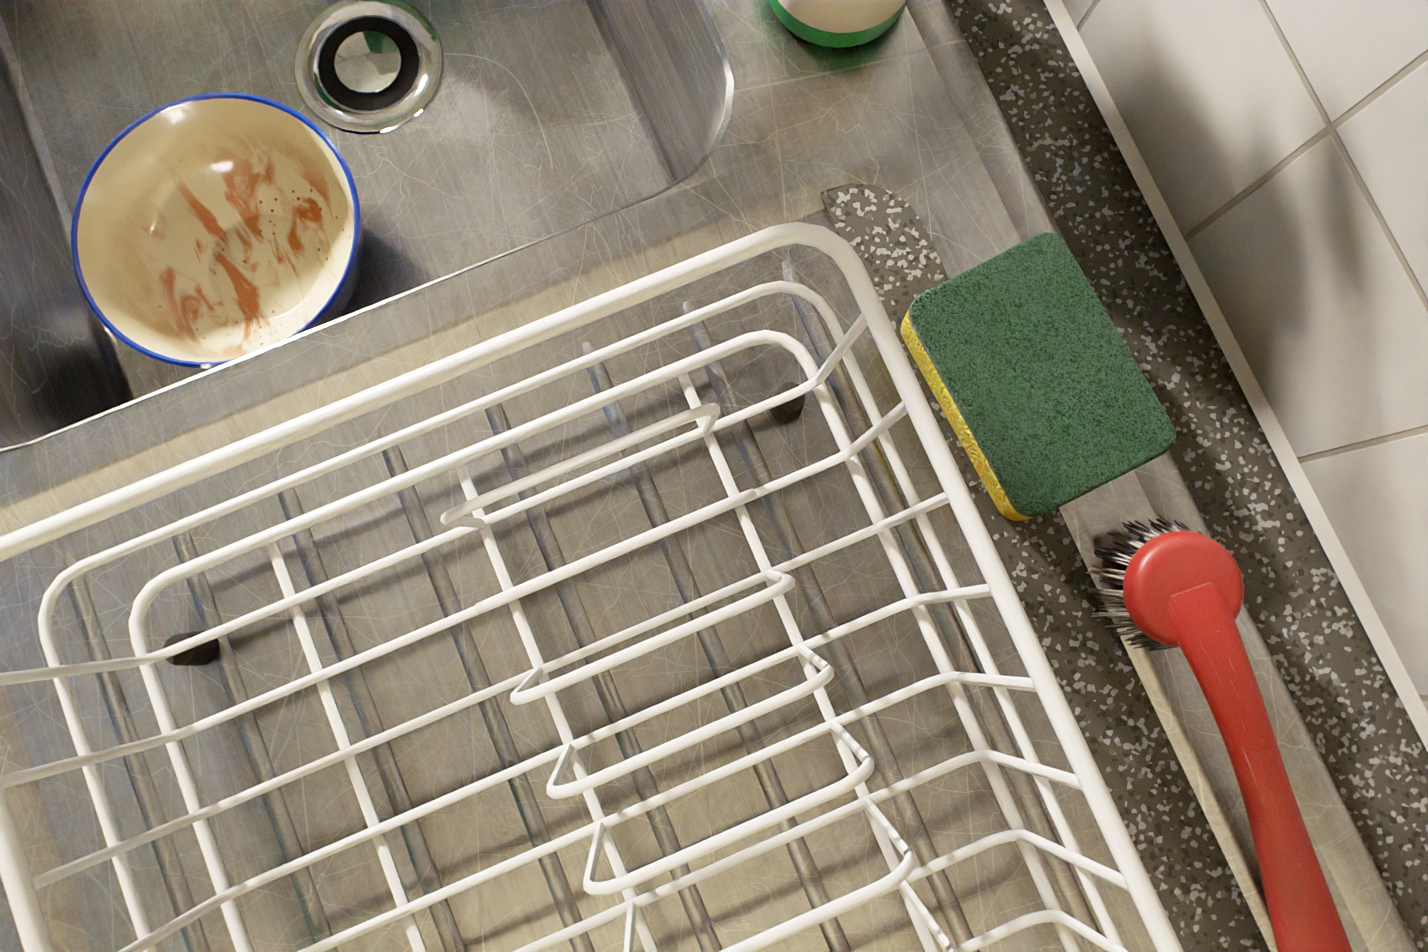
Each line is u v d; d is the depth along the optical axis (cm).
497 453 40.7
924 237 41.7
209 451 40.6
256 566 40.1
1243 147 35.7
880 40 42.6
